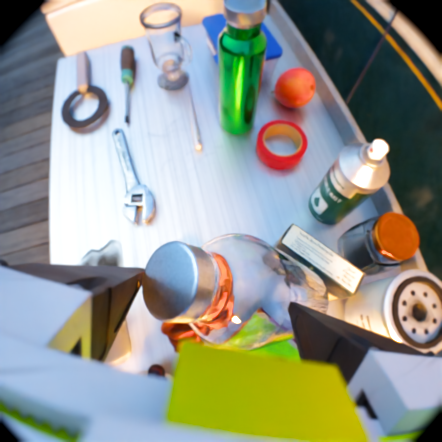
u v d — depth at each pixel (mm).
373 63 768
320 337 94
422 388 54
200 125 471
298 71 418
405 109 701
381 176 278
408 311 250
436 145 628
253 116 430
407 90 670
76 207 423
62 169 449
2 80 1818
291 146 452
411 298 254
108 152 457
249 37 296
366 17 713
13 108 1685
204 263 105
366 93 849
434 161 649
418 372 59
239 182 431
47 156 1522
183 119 477
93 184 436
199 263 102
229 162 444
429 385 55
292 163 422
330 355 85
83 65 511
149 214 399
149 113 484
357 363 69
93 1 577
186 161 446
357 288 287
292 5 1120
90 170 446
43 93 1714
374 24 692
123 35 698
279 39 552
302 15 1072
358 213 408
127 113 476
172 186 431
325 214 372
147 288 113
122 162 438
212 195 424
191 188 429
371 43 742
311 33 1056
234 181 431
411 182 758
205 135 463
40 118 1631
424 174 698
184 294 99
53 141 471
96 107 495
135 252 395
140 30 698
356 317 308
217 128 468
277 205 415
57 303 55
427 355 73
